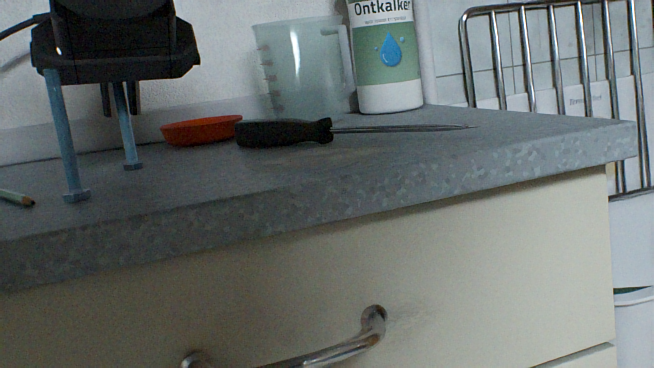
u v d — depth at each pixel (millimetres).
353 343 444
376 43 795
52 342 411
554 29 990
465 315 523
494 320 534
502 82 963
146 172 567
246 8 835
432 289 509
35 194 520
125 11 462
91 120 767
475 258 520
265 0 843
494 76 978
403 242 494
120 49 510
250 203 421
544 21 999
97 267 392
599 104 1046
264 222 426
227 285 448
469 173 479
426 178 467
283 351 469
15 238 375
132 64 522
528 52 976
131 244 397
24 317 403
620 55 1061
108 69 518
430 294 509
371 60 801
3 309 398
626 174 1085
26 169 690
